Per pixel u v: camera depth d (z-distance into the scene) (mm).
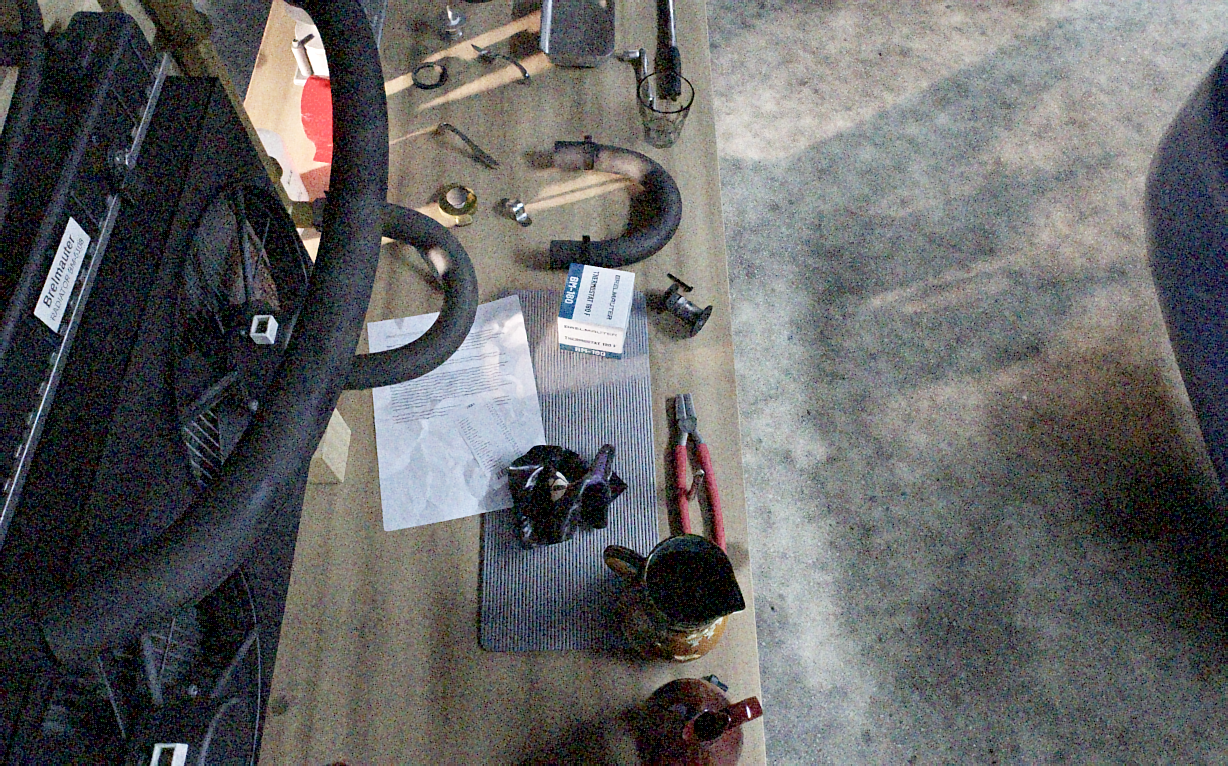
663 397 1051
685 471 995
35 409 459
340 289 509
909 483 1872
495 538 951
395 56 1310
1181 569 1808
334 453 941
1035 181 2318
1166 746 1634
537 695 878
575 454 984
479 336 1077
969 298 2119
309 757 839
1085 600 1765
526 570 936
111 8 639
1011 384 2006
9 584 425
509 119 1259
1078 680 1686
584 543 954
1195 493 1895
